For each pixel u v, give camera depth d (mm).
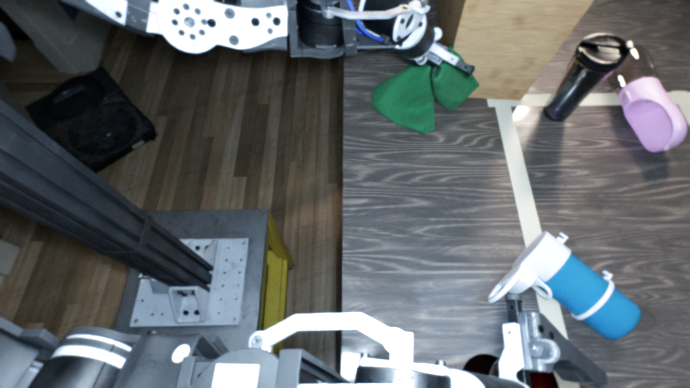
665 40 750
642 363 476
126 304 824
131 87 1750
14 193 374
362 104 680
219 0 383
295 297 1289
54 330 1246
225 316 800
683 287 521
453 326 500
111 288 1310
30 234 1408
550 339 275
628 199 585
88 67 1774
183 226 909
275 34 371
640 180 601
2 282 1324
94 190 457
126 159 1562
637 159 619
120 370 239
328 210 1442
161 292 812
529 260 481
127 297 831
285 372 187
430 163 620
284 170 1528
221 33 362
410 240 557
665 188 594
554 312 507
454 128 653
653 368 474
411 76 614
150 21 350
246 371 193
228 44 369
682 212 574
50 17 1547
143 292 826
